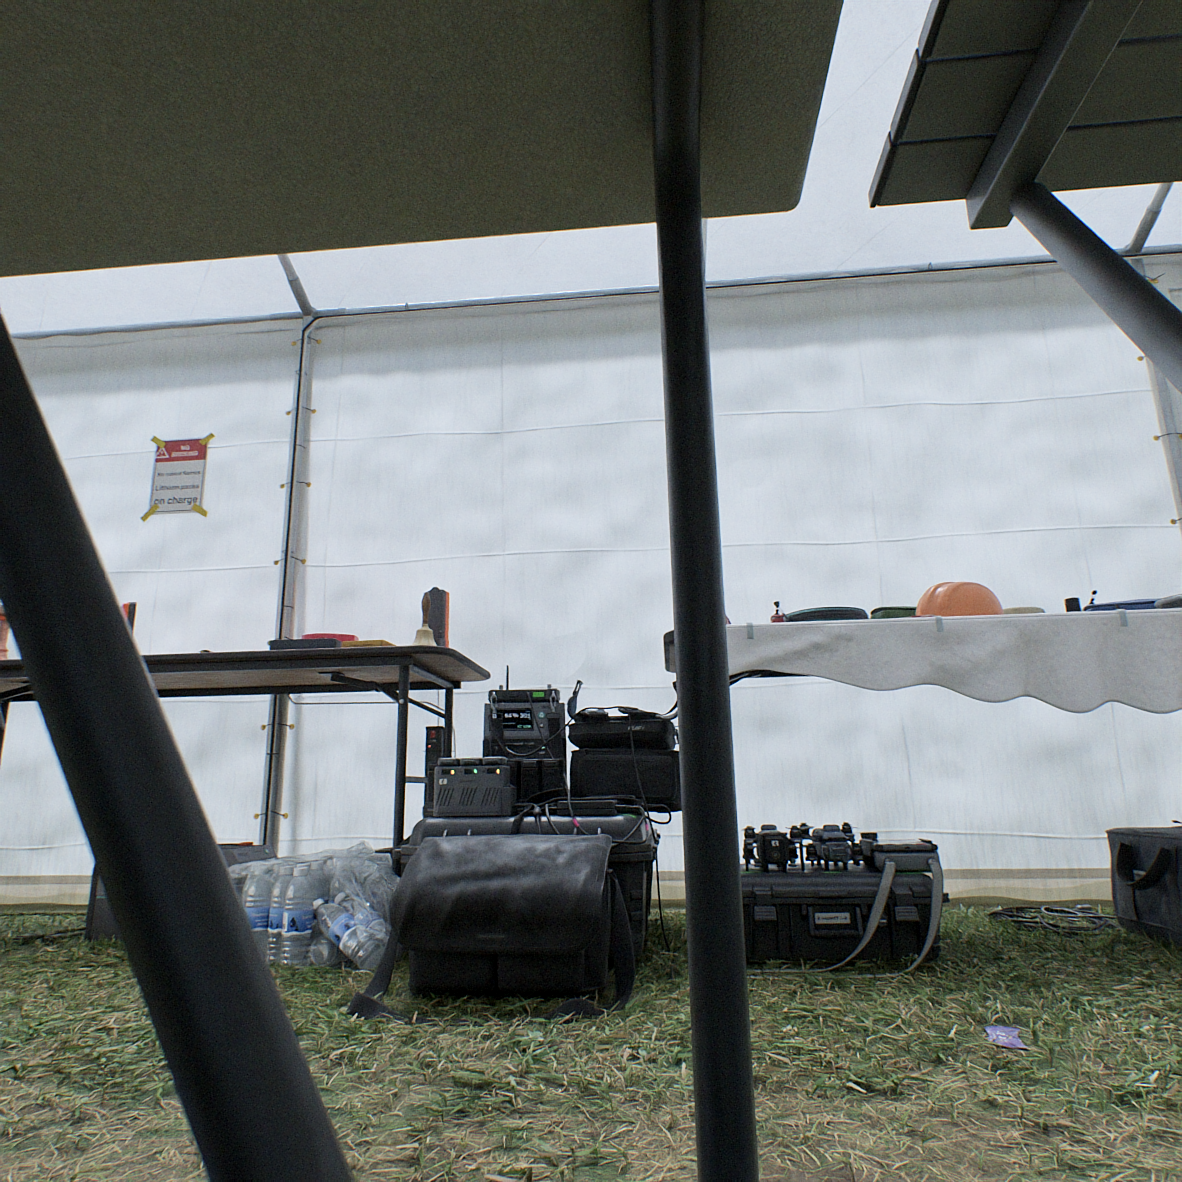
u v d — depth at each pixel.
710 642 0.335
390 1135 0.889
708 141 0.404
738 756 2.594
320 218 0.453
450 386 3.020
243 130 0.392
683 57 0.334
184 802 0.105
